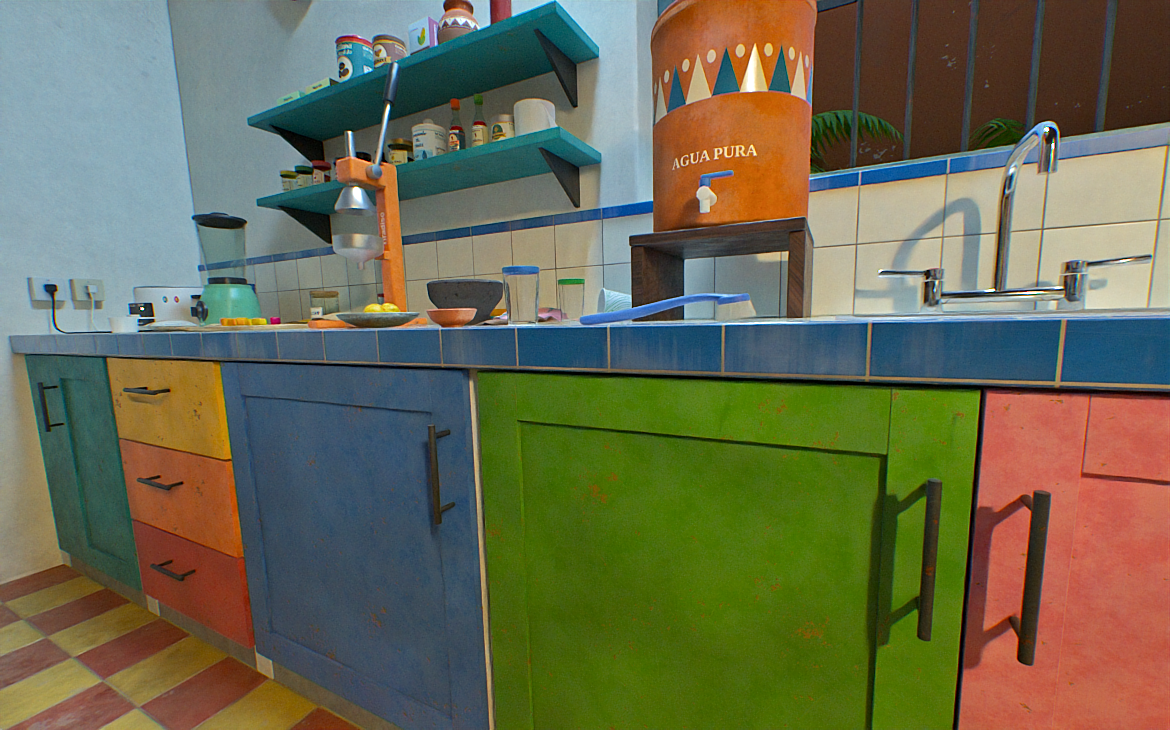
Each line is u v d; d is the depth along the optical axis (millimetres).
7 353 1751
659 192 907
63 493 1742
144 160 2073
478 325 923
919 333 483
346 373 921
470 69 1285
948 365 476
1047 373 442
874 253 1018
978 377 466
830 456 554
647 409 643
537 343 696
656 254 961
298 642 1141
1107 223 851
